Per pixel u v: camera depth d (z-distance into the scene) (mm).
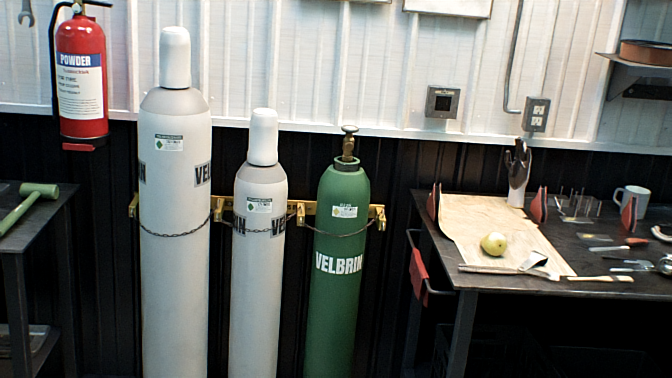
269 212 2155
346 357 2387
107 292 2457
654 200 2448
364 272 2484
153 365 2288
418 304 2411
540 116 2240
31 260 2391
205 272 2240
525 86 2268
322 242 2225
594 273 1815
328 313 2297
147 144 2017
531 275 1771
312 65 2202
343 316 2307
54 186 2038
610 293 1715
